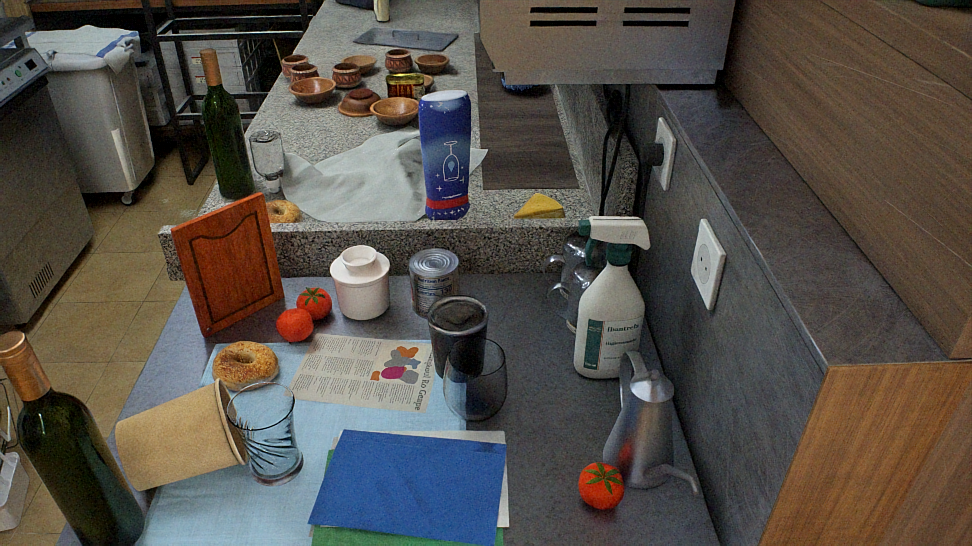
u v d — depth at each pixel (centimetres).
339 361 109.0
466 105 121.7
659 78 111.2
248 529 84.6
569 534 84.5
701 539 83.7
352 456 92.9
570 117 178.2
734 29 107.7
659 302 113.2
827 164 80.6
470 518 85.2
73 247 274.4
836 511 71.2
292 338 109.7
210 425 85.6
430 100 119.3
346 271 113.6
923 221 63.2
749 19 101.8
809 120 84.6
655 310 115.7
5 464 190.4
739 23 105.6
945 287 60.3
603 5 103.8
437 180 127.5
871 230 71.8
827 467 67.0
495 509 86.4
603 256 116.6
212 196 151.4
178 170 348.0
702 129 98.9
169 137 351.2
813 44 82.9
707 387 90.6
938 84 60.4
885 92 68.6
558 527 85.3
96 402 219.3
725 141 95.7
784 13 90.3
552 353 110.8
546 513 86.9
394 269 131.4
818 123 82.4
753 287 75.3
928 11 66.9
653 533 84.5
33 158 245.8
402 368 107.8
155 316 254.5
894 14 66.2
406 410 100.7
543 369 107.9
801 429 64.5
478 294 123.2
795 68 87.9
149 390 103.8
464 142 125.3
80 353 237.9
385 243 128.0
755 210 80.7
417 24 253.9
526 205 140.2
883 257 69.8
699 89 111.4
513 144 171.8
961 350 59.4
